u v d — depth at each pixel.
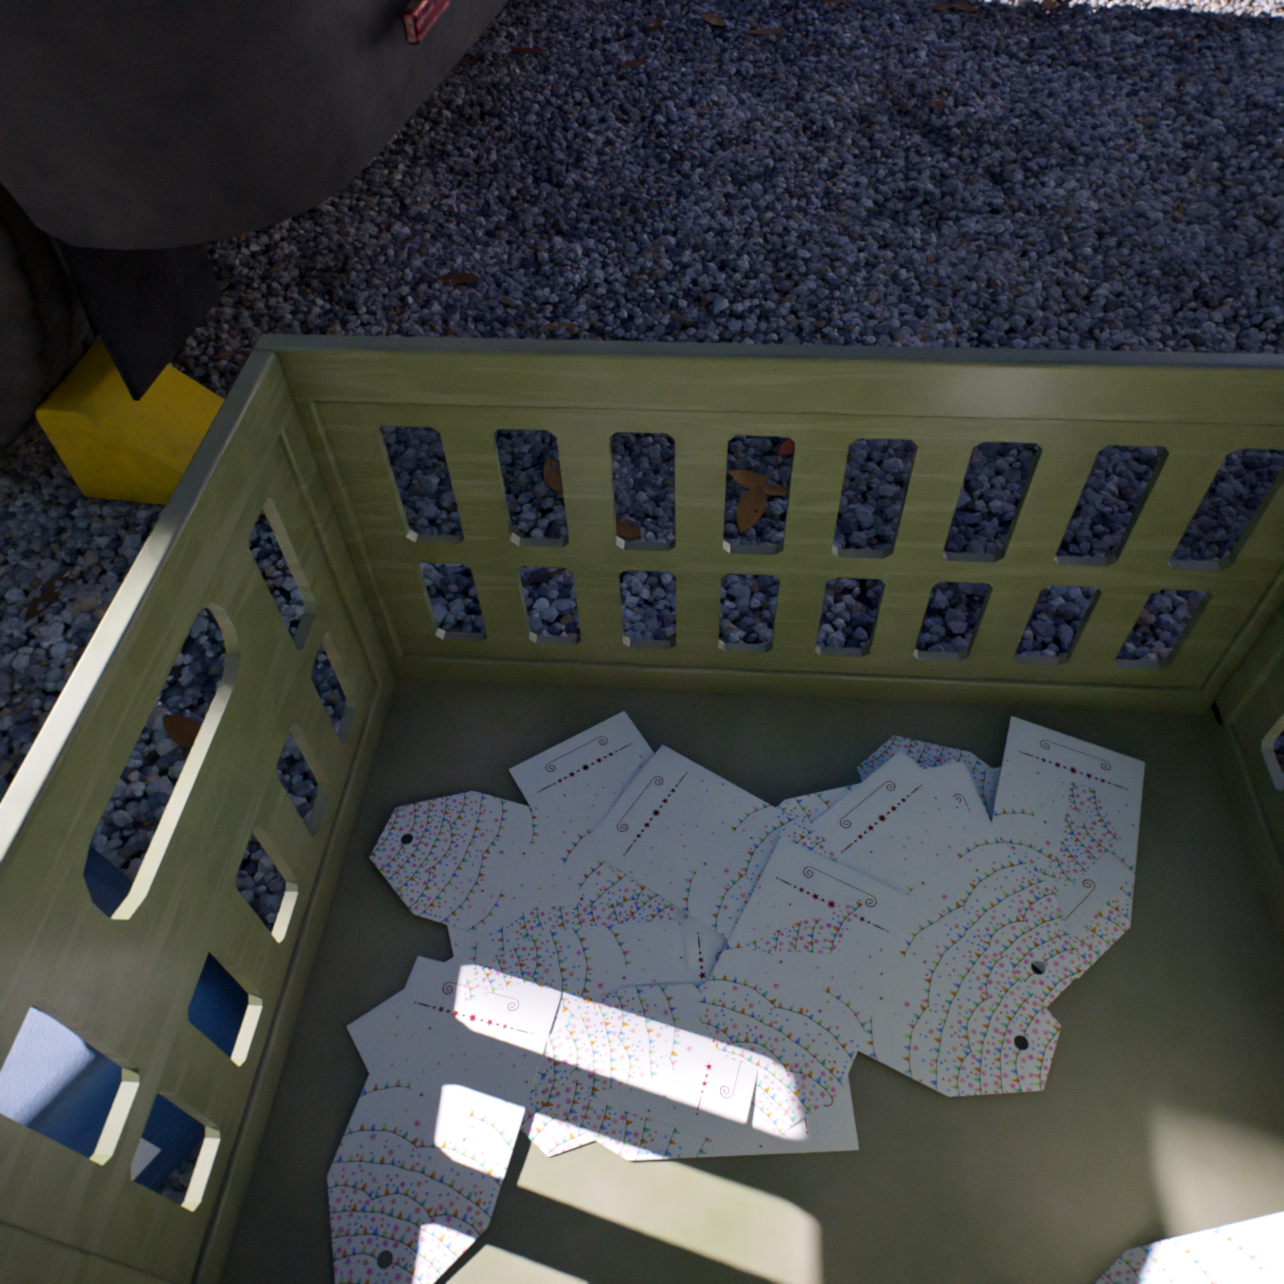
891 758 0.436
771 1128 0.352
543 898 0.408
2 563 0.854
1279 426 0.340
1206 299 1.045
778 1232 0.333
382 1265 0.330
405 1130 0.355
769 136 1.329
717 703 0.472
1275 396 0.327
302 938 0.388
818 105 1.379
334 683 0.775
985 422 0.347
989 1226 0.333
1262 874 0.405
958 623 0.774
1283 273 1.086
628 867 0.414
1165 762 0.445
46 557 0.851
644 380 0.341
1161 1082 0.360
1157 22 1.522
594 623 0.448
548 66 1.475
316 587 0.392
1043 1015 0.371
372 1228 0.336
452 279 1.110
